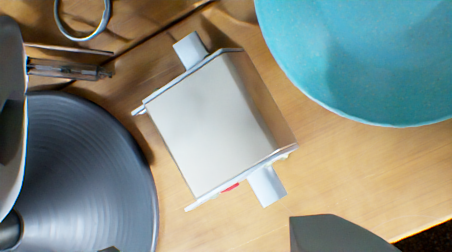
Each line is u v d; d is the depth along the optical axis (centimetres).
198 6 36.6
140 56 37.7
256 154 33.0
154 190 37.7
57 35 39.2
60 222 36.8
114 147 37.9
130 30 37.8
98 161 37.9
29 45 37.3
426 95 32.2
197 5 36.6
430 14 32.6
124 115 38.3
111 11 38.0
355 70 33.6
